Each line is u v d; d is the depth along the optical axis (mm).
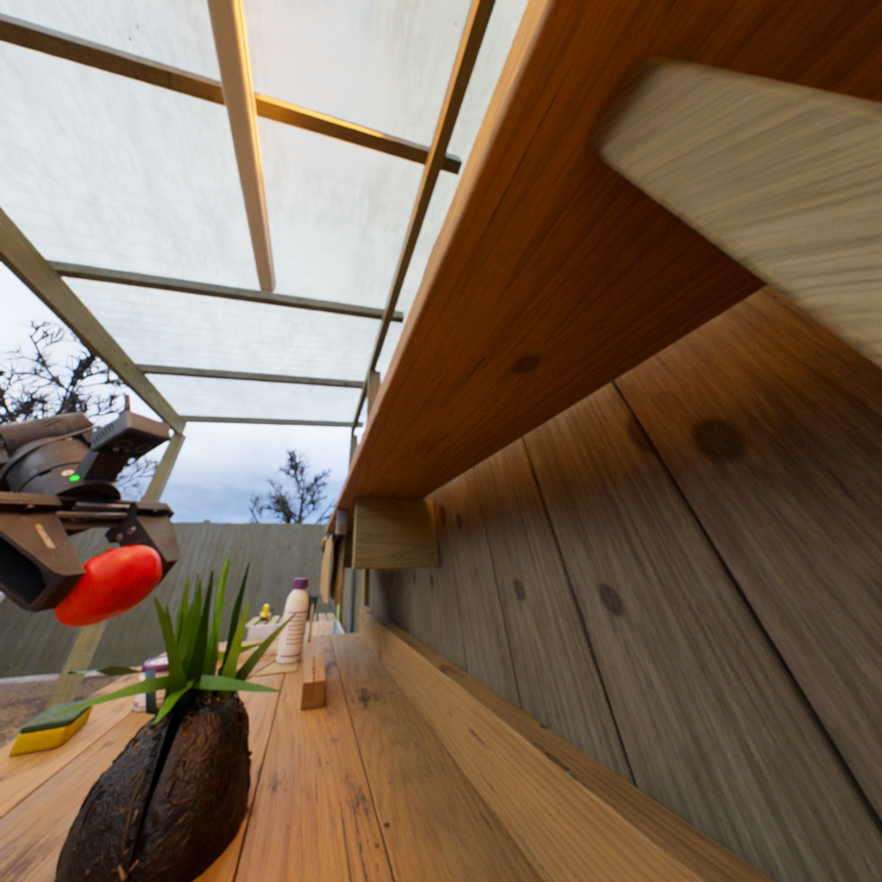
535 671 319
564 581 295
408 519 616
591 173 112
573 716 269
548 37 82
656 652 212
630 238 135
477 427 318
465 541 498
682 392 214
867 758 130
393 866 250
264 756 407
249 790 340
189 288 1404
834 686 140
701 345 206
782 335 169
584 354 209
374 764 380
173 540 261
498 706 333
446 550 565
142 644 3549
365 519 594
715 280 156
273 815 304
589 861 201
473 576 461
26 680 3188
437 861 253
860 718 132
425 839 274
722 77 65
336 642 999
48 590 169
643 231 132
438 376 231
